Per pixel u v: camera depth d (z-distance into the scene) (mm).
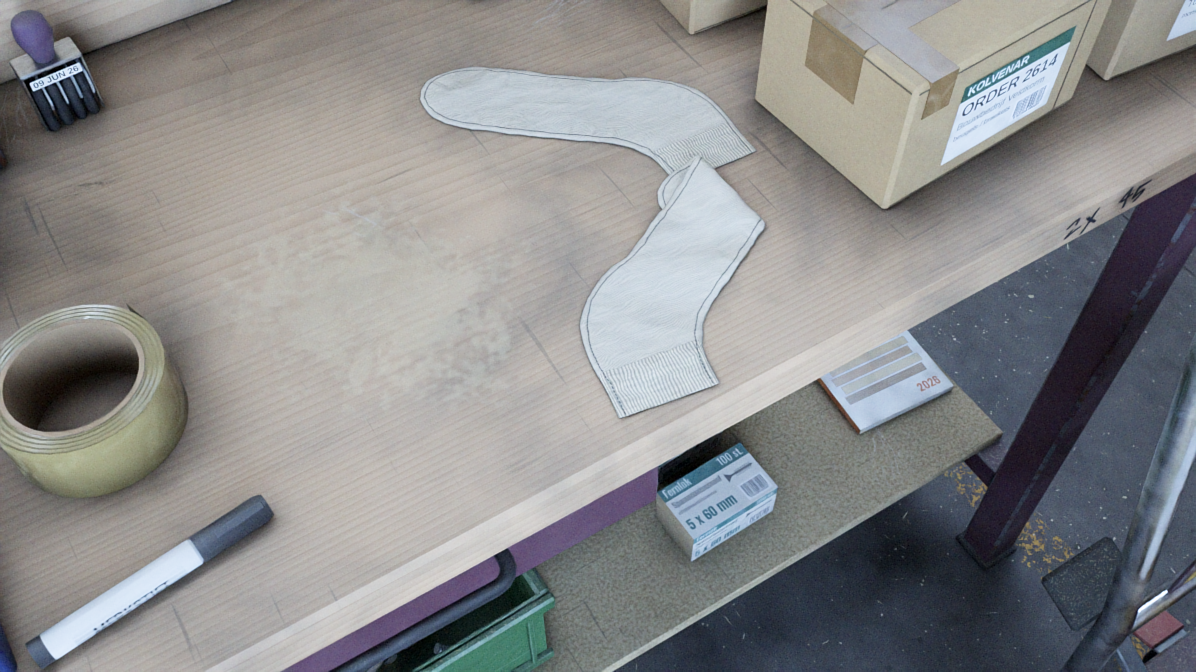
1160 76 890
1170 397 1792
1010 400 1791
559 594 1400
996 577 1621
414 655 1346
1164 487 815
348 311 765
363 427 713
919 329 1872
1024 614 1589
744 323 756
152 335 694
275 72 902
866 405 1540
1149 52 882
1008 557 1638
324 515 678
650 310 760
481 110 872
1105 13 807
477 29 930
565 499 700
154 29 933
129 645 633
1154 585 1612
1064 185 825
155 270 787
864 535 1660
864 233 801
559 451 702
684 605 1390
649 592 1400
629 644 1362
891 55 742
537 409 719
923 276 778
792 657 1556
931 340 1859
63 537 671
